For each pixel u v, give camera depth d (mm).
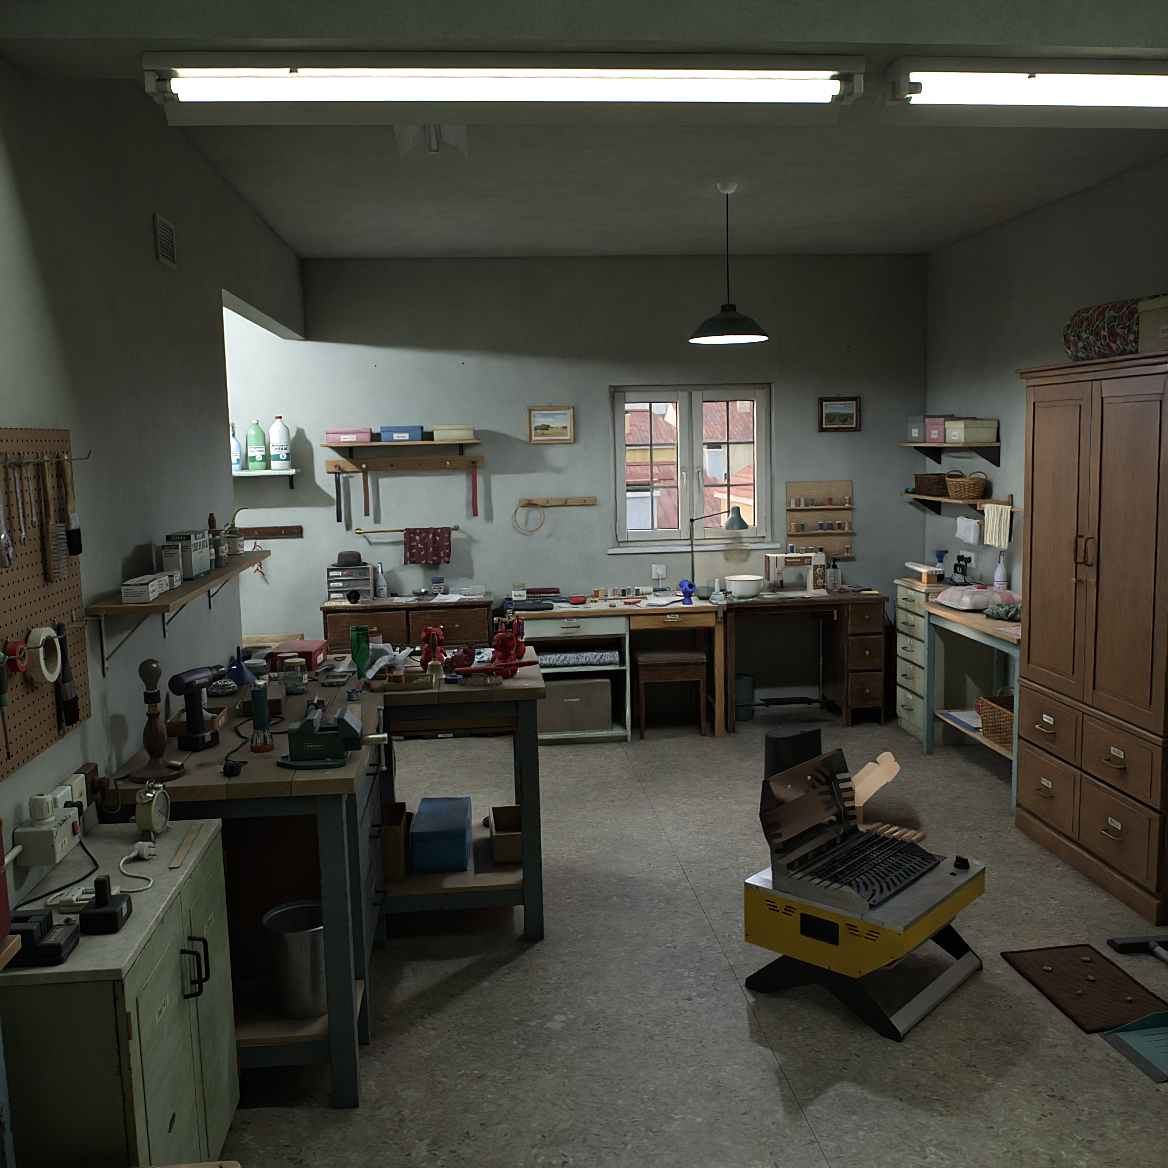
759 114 2577
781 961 3353
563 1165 2619
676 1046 3126
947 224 5799
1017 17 2363
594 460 6690
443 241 5958
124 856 2468
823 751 6004
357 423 6534
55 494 2452
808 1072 2979
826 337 6738
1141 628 3823
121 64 2352
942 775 5529
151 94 2310
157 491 3329
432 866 3917
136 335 3168
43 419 2455
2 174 2272
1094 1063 2978
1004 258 5772
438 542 6574
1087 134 4062
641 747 6172
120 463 2986
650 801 5251
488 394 6586
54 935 1975
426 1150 2687
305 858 3137
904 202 5219
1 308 2249
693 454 6797
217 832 2665
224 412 4273
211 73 2321
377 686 3777
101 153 2905
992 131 3999
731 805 5165
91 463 2757
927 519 6891
